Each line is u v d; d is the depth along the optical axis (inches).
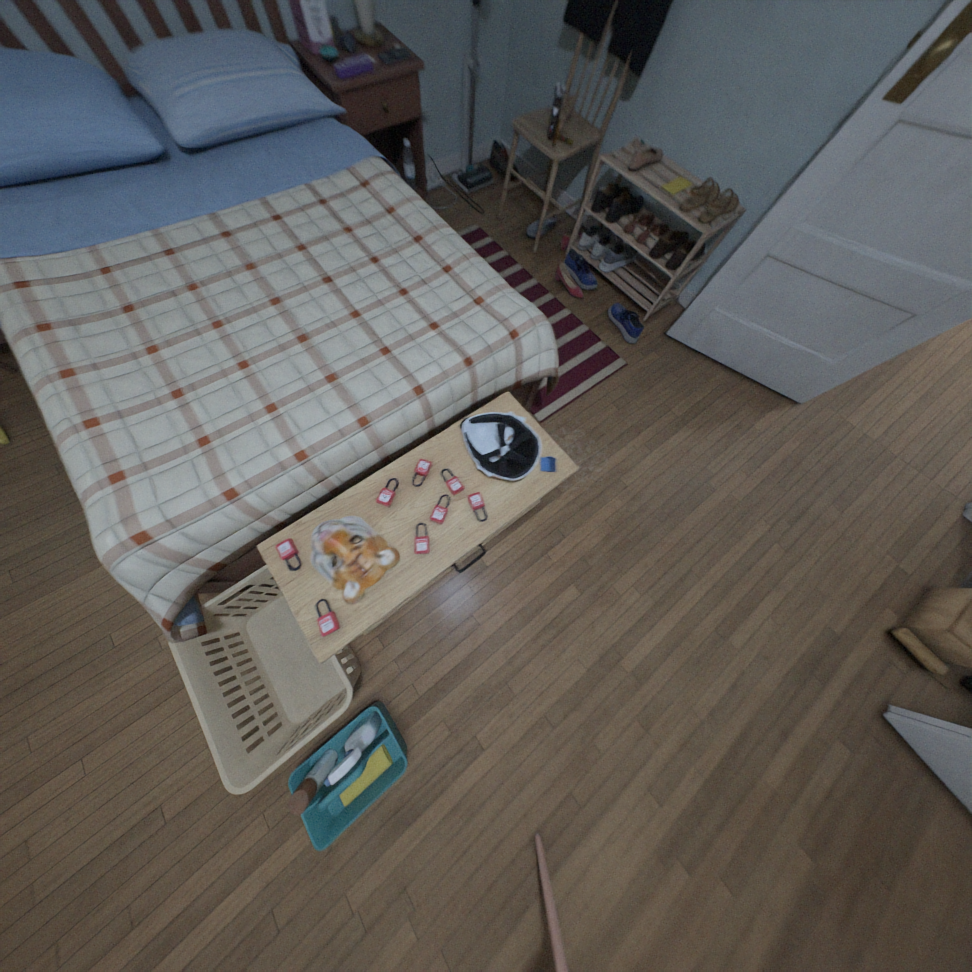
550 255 78.12
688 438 61.50
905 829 42.39
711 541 54.31
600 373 65.76
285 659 44.33
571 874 38.50
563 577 50.70
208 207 42.50
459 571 32.86
